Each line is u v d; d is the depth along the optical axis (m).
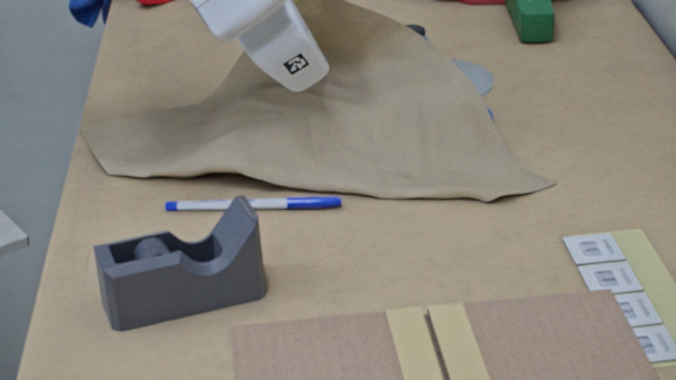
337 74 1.222
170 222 1.063
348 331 0.702
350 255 1.009
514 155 1.149
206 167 1.104
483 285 0.966
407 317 0.711
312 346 0.690
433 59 1.186
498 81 1.291
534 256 0.999
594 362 0.669
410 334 0.697
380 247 1.019
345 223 1.053
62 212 1.084
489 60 1.339
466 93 1.150
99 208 1.088
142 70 1.345
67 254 1.024
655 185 1.093
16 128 1.907
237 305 0.953
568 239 1.016
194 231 1.049
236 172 1.099
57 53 1.852
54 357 0.901
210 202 1.075
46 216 1.986
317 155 1.106
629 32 1.397
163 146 1.182
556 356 0.675
